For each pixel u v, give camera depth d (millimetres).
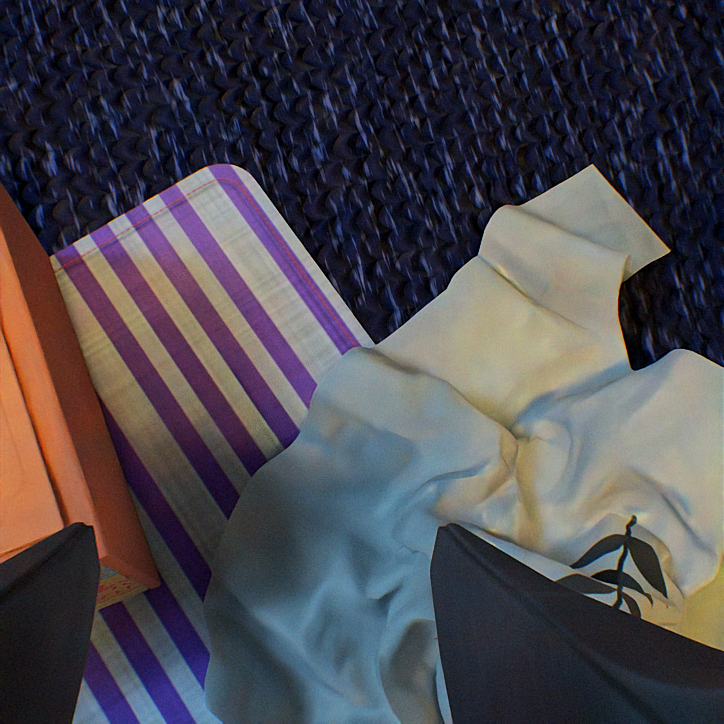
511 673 106
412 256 445
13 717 104
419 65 474
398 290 439
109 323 426
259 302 432
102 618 390
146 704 381
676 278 444
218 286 433
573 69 477
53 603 118
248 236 441
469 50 478
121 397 416
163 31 474
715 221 451
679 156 461
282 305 432
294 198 451
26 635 107
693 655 84
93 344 423
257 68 470
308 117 464
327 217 449
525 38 481
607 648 86
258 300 432
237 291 433
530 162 461
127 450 410
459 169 459
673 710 69
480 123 466
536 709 98
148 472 407
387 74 472
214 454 411
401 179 456
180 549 399
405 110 467
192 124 460
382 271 442
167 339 425
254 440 413
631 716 74
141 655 386
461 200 454
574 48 480
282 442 413
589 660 85
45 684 116
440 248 446
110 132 457
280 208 449
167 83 466
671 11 484
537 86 473
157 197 445
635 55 477
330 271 441
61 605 122
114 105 461
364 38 478
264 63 471
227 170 450
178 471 408
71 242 440
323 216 449
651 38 480
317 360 425
